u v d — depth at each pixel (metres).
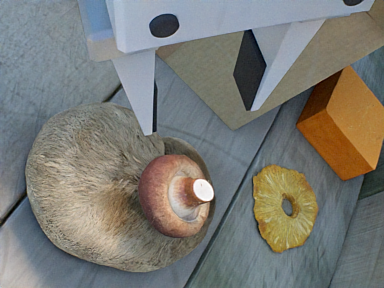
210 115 0.453
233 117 0.450
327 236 0.491
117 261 0.308
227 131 0.458
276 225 0.448
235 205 0.433
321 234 0.487
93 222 0.291
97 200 0.292
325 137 0.509
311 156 0.519
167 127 0.418
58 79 0.371
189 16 0.100
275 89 0.407
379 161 0.579
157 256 0.316
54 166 0.293
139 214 0.306
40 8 0.383
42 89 0.360
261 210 0.445
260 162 0.470
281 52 0.156
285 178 0.478
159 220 0.282
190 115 0.438
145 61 0.138
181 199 0.287
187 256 0.385
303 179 0.495
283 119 0.512
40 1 0.385
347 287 0.457
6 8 0.364
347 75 0.539
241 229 0.427
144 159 0.321
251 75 0.179
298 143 0.513
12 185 0.321
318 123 0.503
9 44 0.355
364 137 0.516
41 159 0.296
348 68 0.547
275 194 0.460
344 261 0.492
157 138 0.336
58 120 0.312
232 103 0.439
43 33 0.377
